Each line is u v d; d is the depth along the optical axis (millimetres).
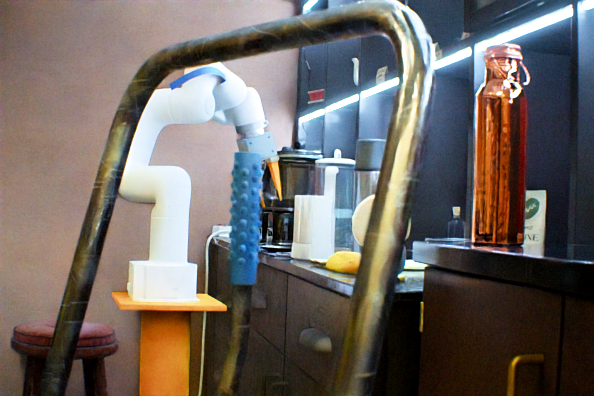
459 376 1003
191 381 2963
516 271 848
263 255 1910
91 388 2696
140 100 674
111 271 2911
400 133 429
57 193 2876
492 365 918
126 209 2927
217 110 1999
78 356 2428
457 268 996
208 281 2984
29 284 2847
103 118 2916
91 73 2910
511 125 1072
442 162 1941
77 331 644
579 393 736
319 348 1371
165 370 1714
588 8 1200
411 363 1166
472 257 956
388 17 463
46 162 2870
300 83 3025
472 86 1565
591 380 719
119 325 2912
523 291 858
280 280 1789
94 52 2913
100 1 2921
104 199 661
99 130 2912
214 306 1690
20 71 2856
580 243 1187
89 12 2912
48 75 2877
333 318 1364
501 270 882
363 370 404
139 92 672
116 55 2930
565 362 765
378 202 424
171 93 1850
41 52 2873
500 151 1072
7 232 2835
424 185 1930
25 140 2855
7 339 2825
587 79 1196
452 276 1044
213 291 2874
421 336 1135
